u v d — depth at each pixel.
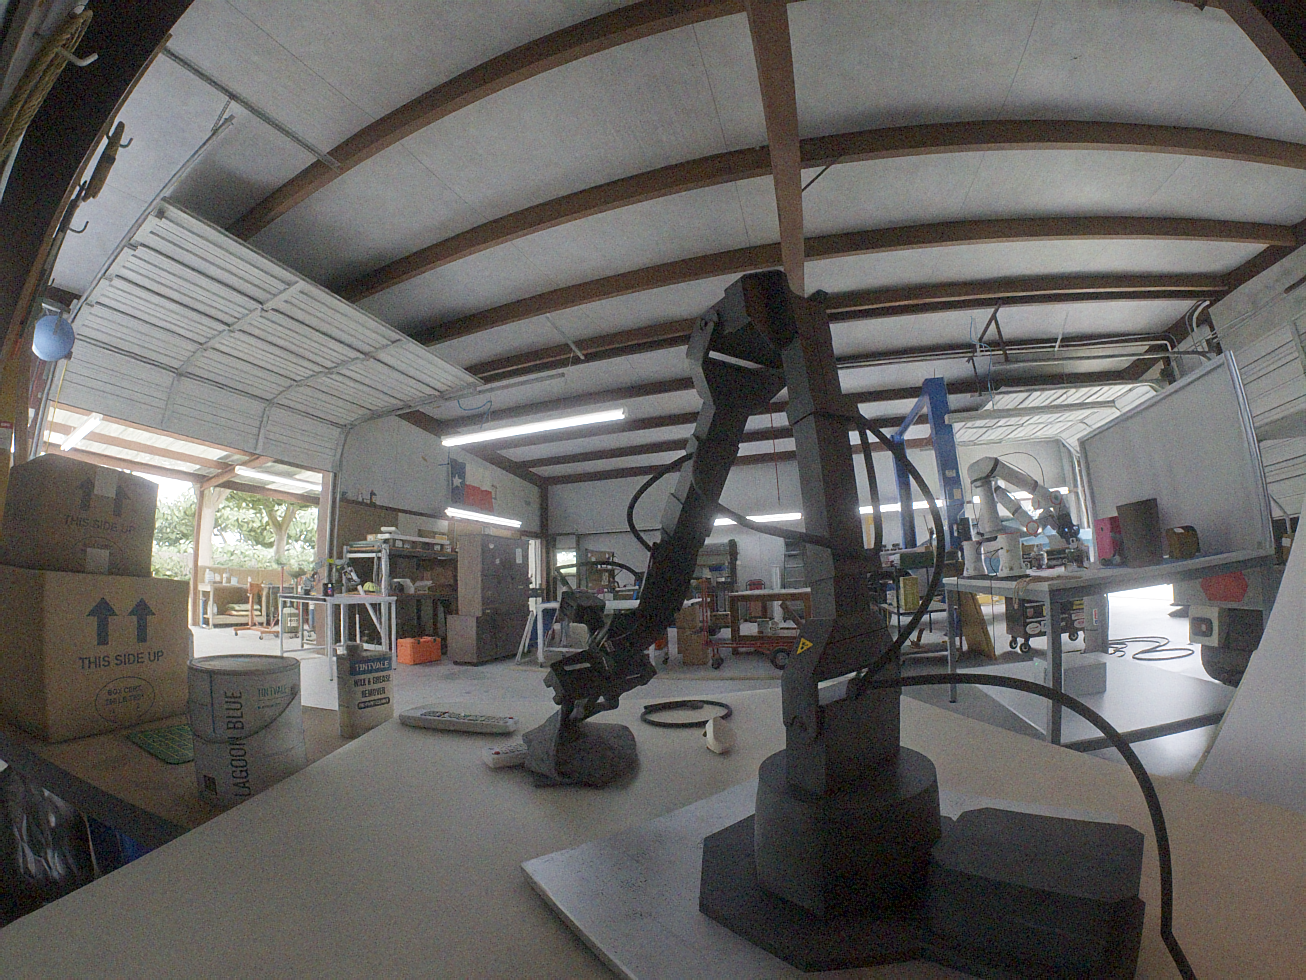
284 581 9.420
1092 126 2.073
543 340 5.973
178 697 0.747
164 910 0.178
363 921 0.231
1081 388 5.193
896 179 3.028
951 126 2.435
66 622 0.516
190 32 1.302
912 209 3.385
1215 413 1.490
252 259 2.761
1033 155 2.514
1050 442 8.513
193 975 0.138
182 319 3.202
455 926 0.242
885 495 9.636
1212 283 3.433
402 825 0.378
